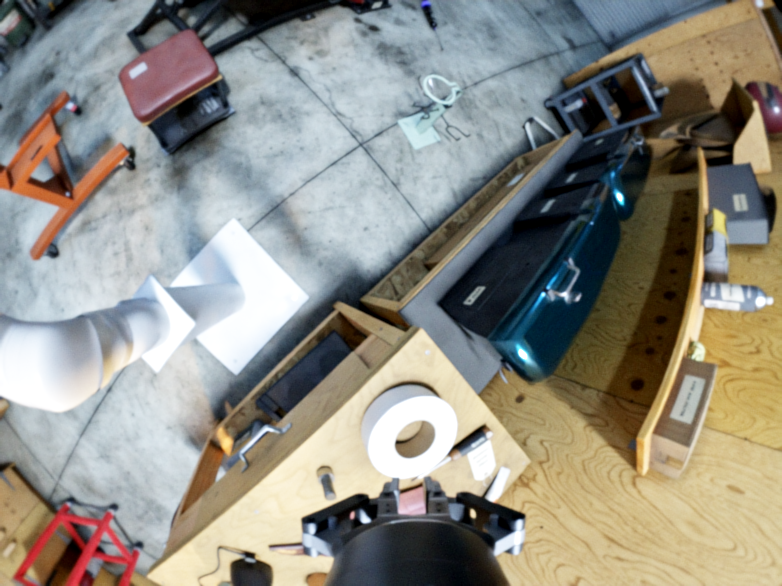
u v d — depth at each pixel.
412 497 0.443
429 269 1.314
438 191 1.430
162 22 0.715
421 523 0.083
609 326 0.733
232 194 1.073
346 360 0.569
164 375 1.016
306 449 0.395
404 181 1.357
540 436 0.648
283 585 0.392
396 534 0.077
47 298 0.713
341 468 0.419
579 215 0.645
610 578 0.239
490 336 0.543
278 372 1.013
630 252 0.863
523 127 1.627
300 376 1.014
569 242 0.580
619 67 0.964
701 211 0.452
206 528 0.335
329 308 1.283
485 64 1.491
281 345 1.217
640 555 0.233
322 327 1.062
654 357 0.531
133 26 0.633
